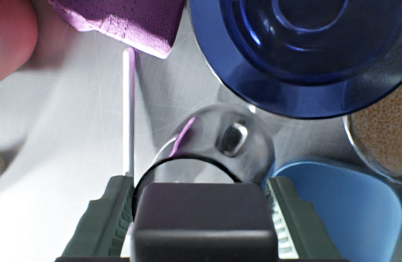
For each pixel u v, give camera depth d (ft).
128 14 1.349
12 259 1.752
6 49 1.301
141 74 1.514
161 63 1.495
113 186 0.814
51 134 1.615
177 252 0.396
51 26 1.531
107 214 0.706
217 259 0.397
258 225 0.408
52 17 1.524
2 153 1.663
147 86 1.520
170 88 1.508
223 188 0.485
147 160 1.575
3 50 1.284
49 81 1.574
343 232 1.493
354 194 1.460
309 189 1.482
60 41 1.537
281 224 0.720
